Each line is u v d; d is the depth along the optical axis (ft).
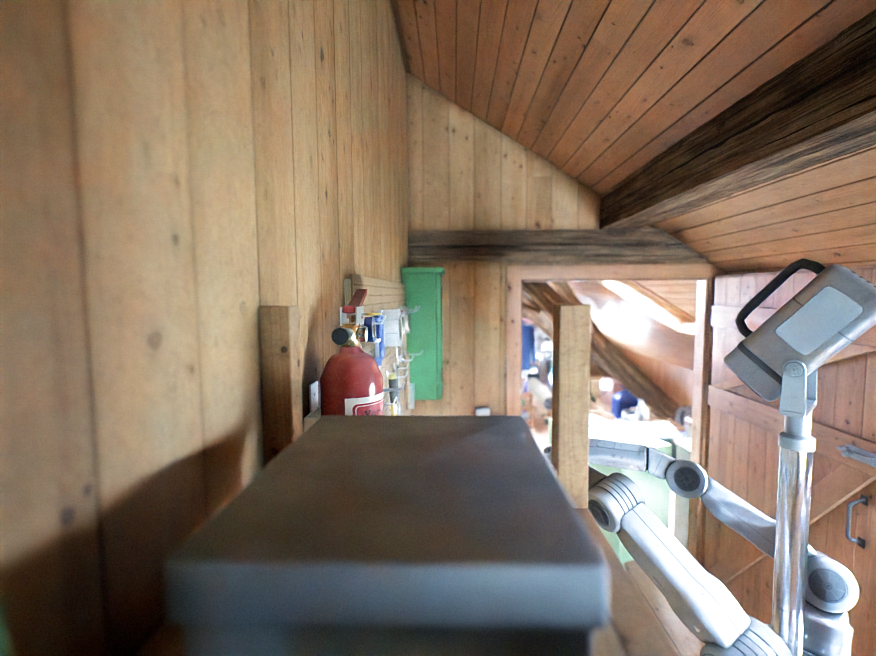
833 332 2.602
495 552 0.827
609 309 18.868
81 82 1.005
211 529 0.915
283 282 2.197
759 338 2.868
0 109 0.827
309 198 2.598
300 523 0.937
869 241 4.928
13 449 0.849
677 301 11.648
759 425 6.731
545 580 0.784
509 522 0.935
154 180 1.249
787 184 4.836
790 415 2.738
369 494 1.070
